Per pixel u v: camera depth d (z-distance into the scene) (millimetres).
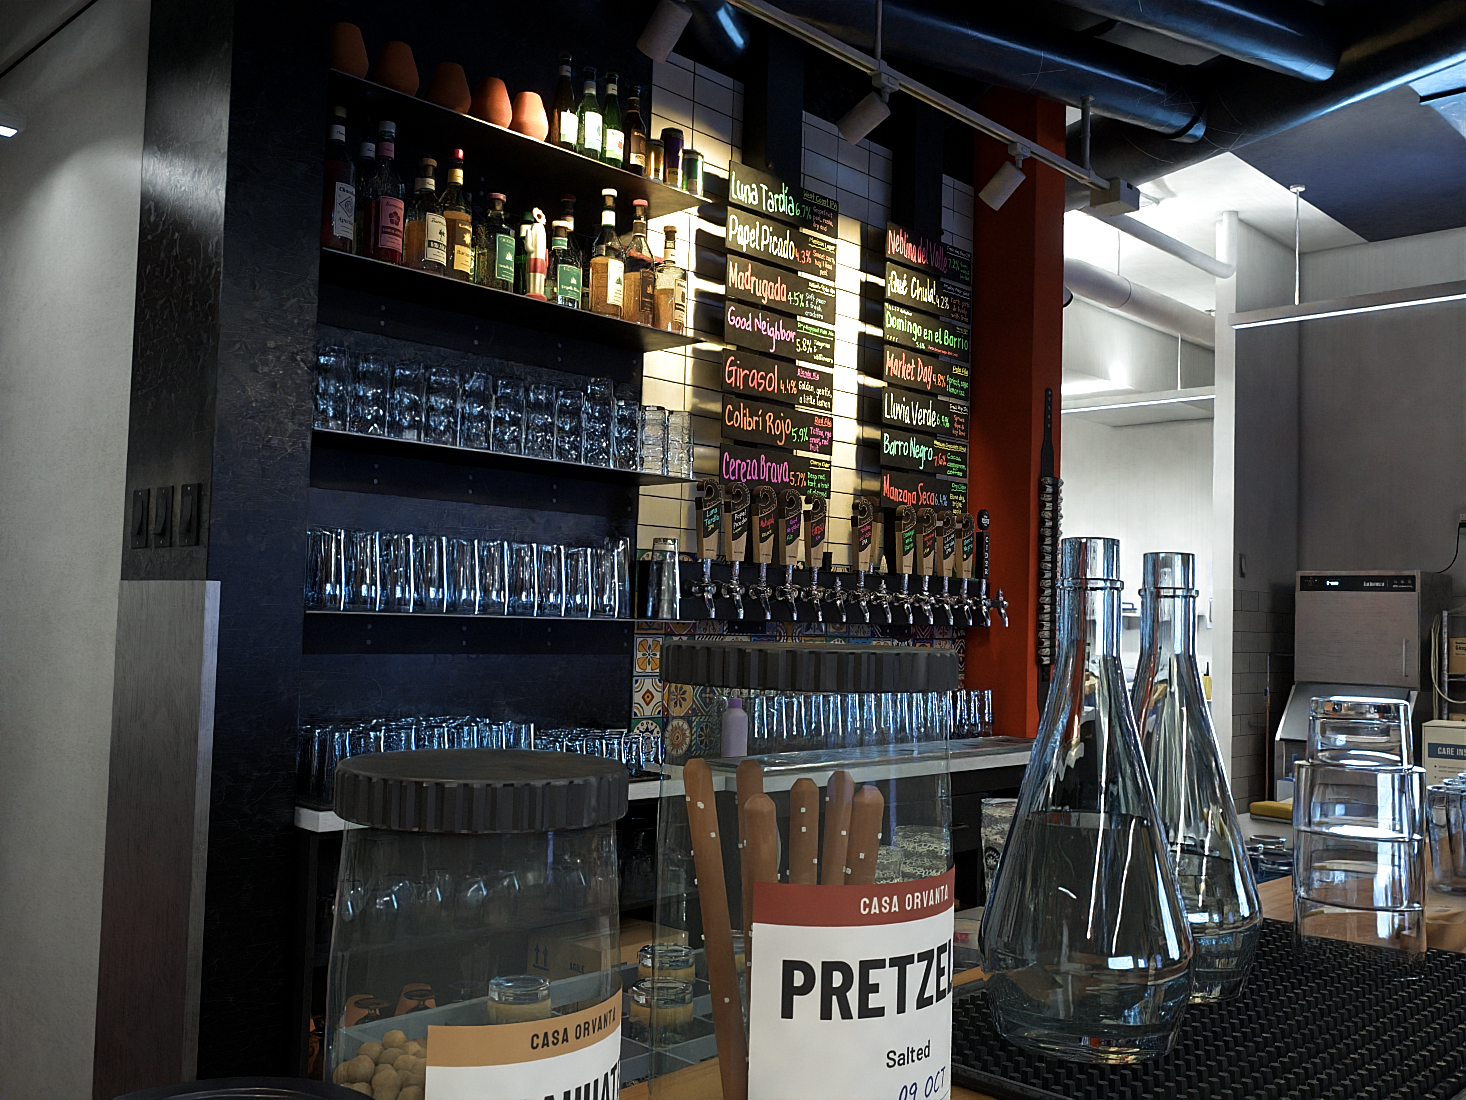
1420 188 5894
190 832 2323
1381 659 6082
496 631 3107
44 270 3019
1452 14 3482
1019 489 4385
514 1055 388
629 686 3410
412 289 2836
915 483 4122
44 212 3042
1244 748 6367
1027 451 4372
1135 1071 629
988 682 4426
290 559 2456
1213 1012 737
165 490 2473
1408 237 6596
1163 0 3457
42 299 3018
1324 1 3664
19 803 2934
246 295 2402
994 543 4441
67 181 2948
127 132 2718
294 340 2468
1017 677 4350
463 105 2799
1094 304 8164
